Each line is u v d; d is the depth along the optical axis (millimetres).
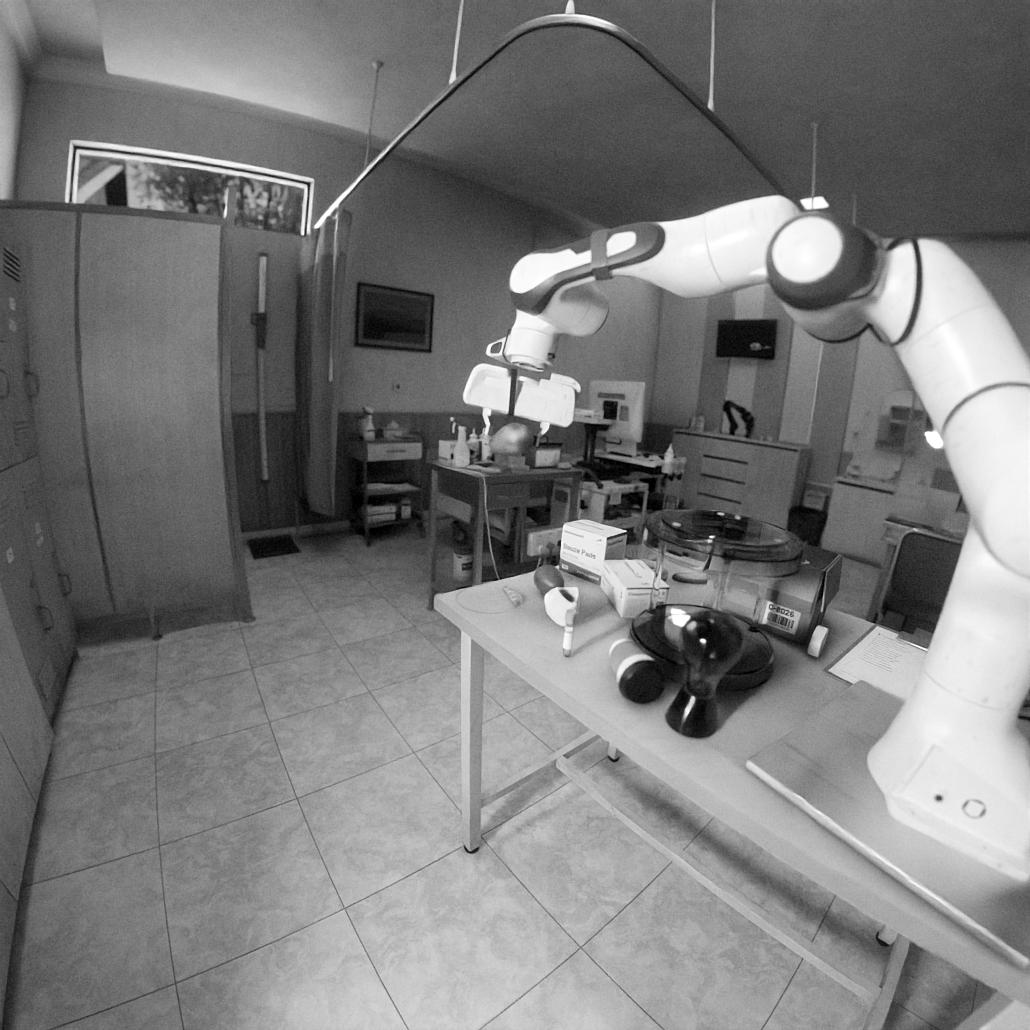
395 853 1033
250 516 3103
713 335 5074
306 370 2834
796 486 4293
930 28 1079
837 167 2280
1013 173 1730
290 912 825
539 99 2089
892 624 2196
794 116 1900
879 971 711
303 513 3374
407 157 3077
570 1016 684
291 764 1272
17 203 1037
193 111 2068
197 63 1545
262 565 2795
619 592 861
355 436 3363
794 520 4102
